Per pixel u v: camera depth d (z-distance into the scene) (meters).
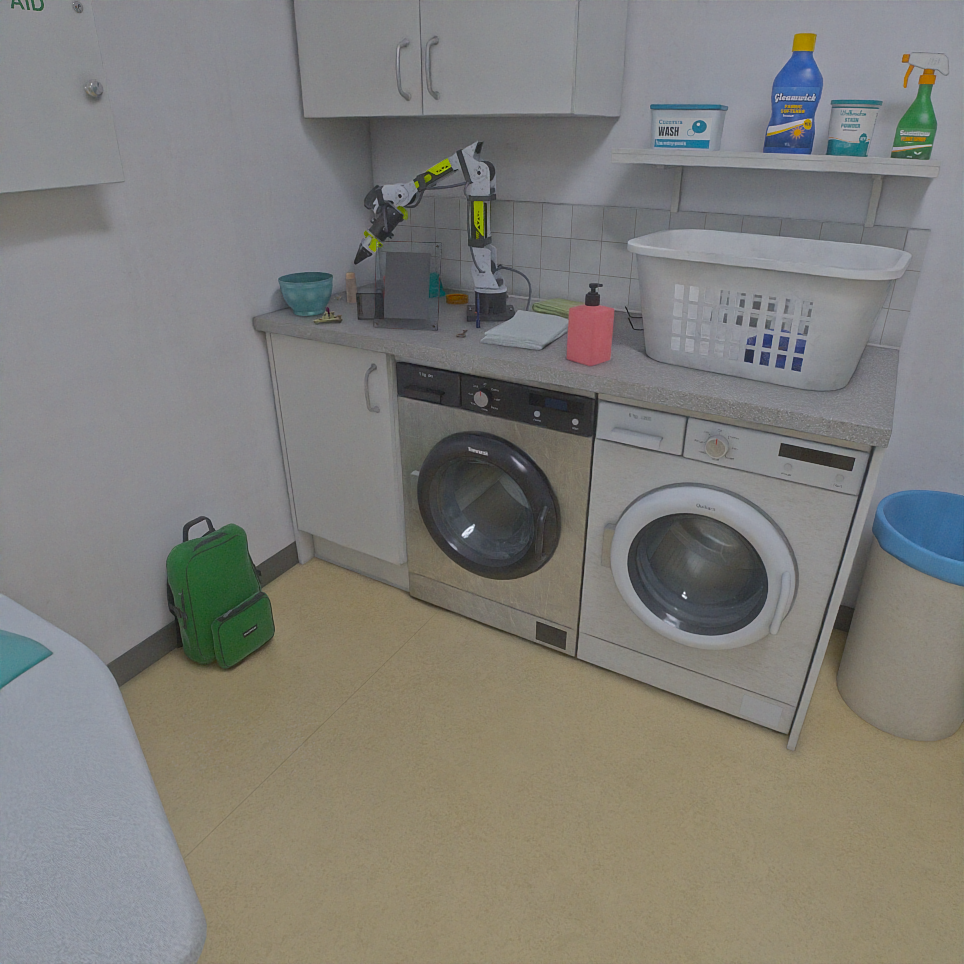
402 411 1.977
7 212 1.400
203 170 1.784
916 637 1.616
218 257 1.892
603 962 1.276
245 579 2.005
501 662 2.025
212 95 1.750
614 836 1.517
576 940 1.314
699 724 1.807
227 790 1.622
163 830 0.576
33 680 0.732
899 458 1.862
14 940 0.487
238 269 1.961
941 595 1.540
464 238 2.267
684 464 1.597
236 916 1.352
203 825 1.536
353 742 1.757
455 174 2.200
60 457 1.630
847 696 1.852
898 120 1.564
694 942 1.307
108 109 1.387
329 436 2.131
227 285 1.941
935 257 1.636
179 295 1.813
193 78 1.692
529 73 1.620
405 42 1.733
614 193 1.971
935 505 1.791
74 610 1.754
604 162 1.950
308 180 2.109
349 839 1.511
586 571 1.869
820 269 1.311
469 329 1.900
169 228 1.740
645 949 1.297
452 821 1.553
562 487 1.799
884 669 1.710
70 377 1.607
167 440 1.888
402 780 1.653
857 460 1.391
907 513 1.808
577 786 1.637
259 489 2.241
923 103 1.433
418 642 2.104
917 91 1.523
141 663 1.973
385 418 1.980
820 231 1.735
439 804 1.593
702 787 1.631
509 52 1.623
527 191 2.102
